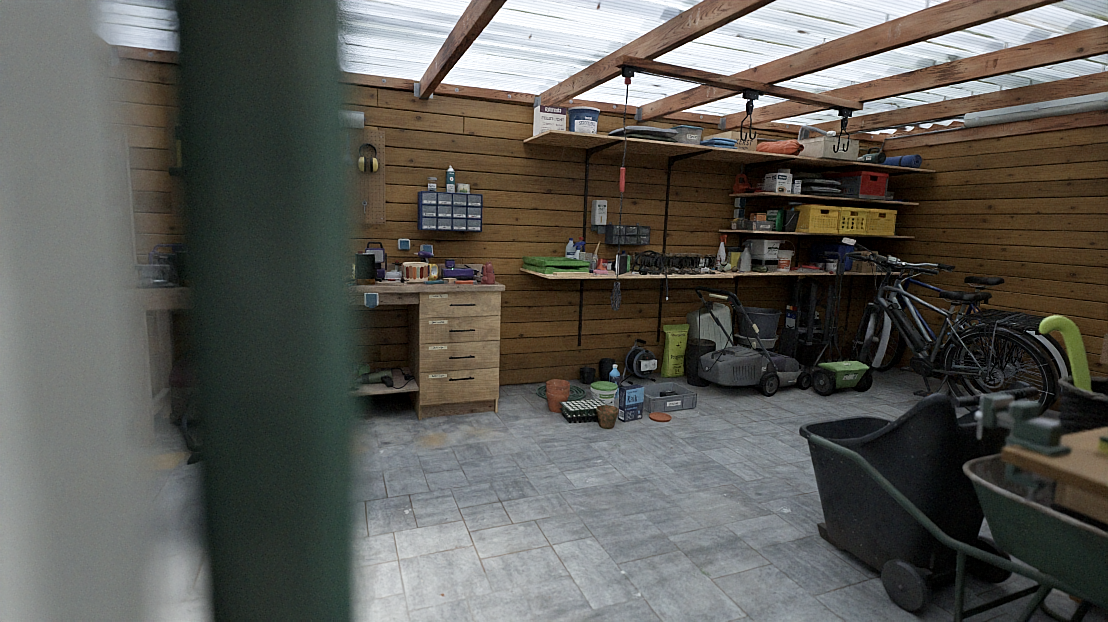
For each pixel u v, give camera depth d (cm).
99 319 8.7
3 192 6.3
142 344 10.6
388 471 281.9
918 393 419.7
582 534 231.1
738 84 305.0
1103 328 395.8
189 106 15.9
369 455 300.0
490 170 405.1
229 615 18.5
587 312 453.3
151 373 343.7
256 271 17.3
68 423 7.7
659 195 462.3
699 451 321.7
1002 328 373.8
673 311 485.4
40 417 6.9
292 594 19.3
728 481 284.6
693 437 342.8
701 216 481.6
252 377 17.7
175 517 232.7
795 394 441.5
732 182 488.5
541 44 303.5
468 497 258.5
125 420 9.7
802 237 522.6
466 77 376.7
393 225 385.2
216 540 18.0
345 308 18.7
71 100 7.9
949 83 306.4
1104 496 90.9
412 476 277.4
